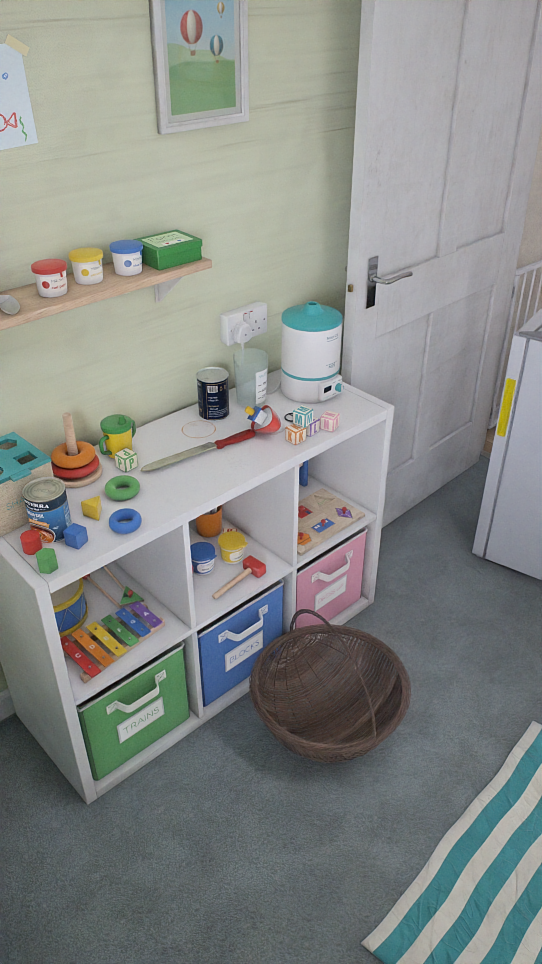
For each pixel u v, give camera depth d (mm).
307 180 2089
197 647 1968
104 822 1890
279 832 1873
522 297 3073
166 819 1899
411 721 2151
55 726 1841
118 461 1840
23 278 1642
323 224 2204
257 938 1665
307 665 2200
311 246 2209
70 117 1560
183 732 2088
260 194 1996
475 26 2051
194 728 2118
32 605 1561
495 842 1842
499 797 1941
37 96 1496
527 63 2323
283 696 2143
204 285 1998
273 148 1960
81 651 1816
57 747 1919
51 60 1484
